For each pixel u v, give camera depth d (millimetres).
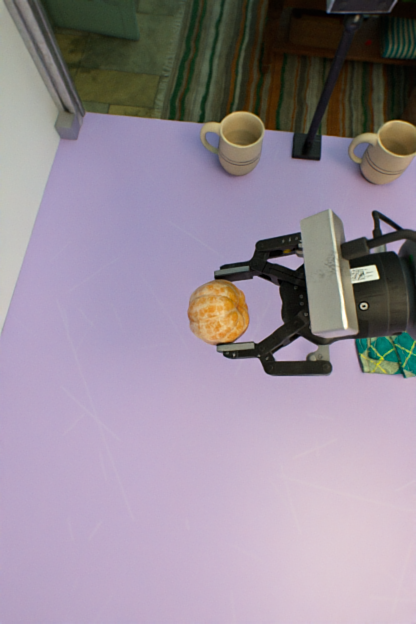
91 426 591
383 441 585
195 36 2031
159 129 774
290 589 523
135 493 561
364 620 512
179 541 542
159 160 749
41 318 646
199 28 2049
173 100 1891
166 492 562
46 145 715
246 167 695
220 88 1916
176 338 636
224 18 2072
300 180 735
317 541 542
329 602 519
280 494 561
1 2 542
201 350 629
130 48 2009
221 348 334
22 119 627
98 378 614
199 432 588
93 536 543
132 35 1984
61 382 612
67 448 581
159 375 616
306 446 582
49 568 531
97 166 745
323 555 536
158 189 728
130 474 569
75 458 576
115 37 2034
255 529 546
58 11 1956
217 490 563
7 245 626
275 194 725
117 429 590
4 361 623
